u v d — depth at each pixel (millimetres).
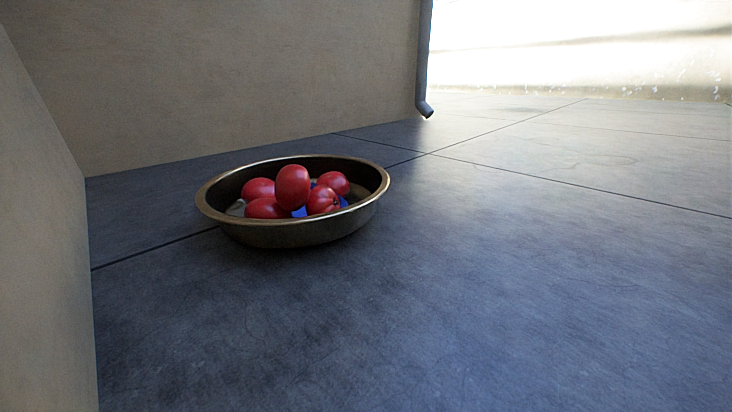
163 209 720
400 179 907
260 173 781
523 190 809
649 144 1305
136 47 946
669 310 396
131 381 312
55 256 361
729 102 2935
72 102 880
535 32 3924
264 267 496
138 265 506
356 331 370
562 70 3849
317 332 369
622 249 534
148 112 1023
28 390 196
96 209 725
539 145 1312
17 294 236
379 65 1771
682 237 570
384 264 500
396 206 721
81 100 893
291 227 482
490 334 363
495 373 316
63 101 866
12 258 255
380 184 657
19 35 771
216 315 397
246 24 1161
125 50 929
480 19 4372
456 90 5040
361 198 754
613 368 320
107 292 443
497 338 358
